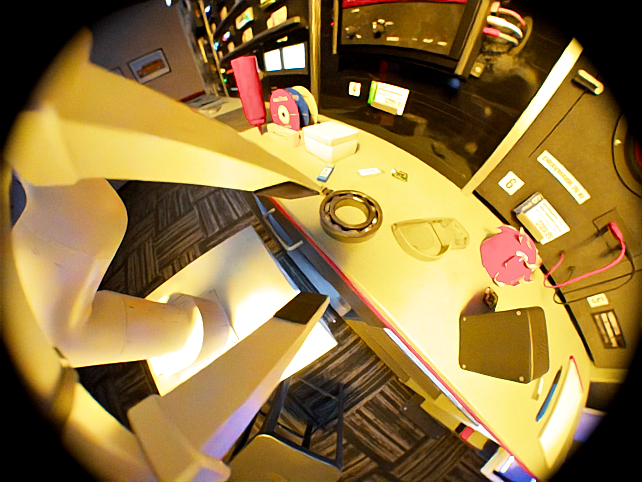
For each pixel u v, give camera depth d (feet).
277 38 0.807
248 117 0.927
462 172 0.764
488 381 0.323
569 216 0.275
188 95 5.099
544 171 0.322
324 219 0.613
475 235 0.666
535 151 0.316
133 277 3.322
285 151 0.980
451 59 0.288
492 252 0.528
